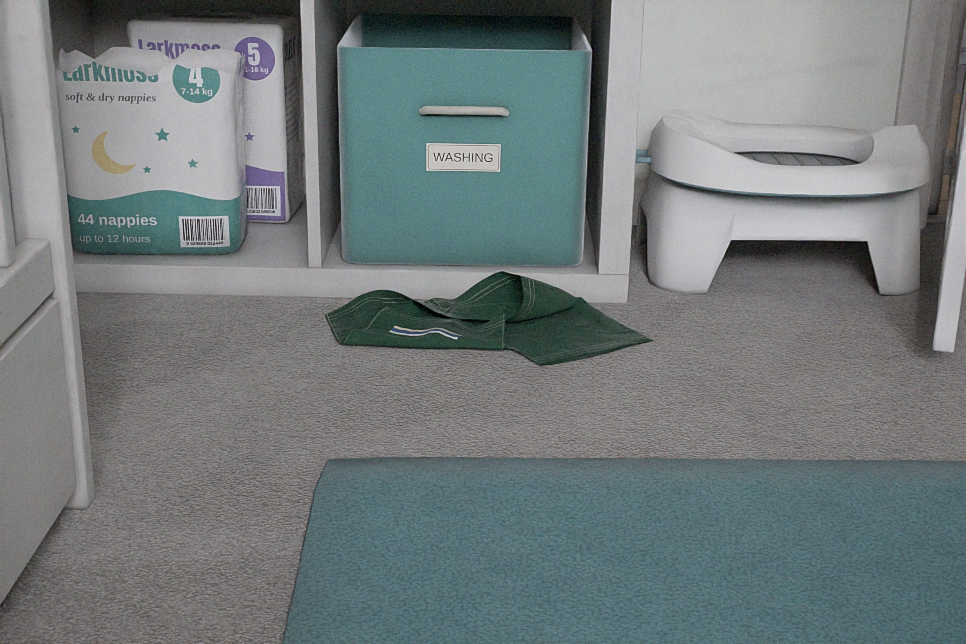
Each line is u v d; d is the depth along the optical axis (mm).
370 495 1191
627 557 1099
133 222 1708
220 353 1525
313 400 1407
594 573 1075
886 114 1990
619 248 1680
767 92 1981
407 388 1441
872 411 1405
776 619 1017
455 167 1666
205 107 1661
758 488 1217
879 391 1455
